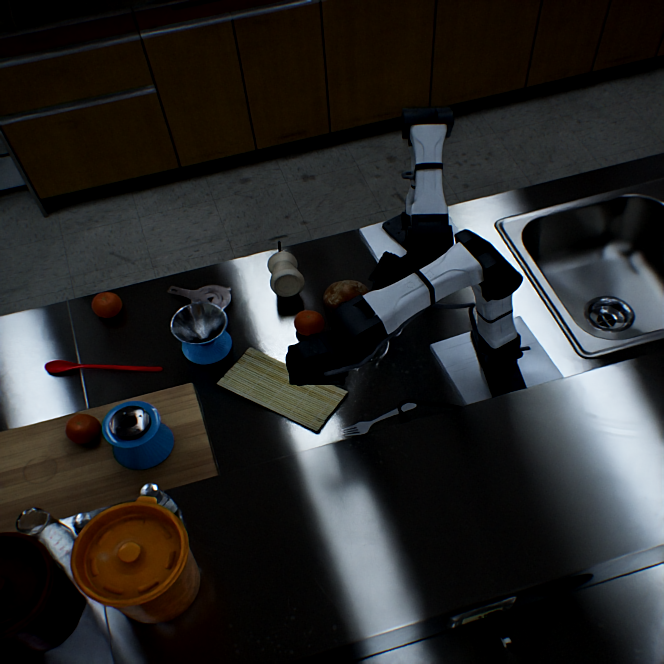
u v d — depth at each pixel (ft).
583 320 6.423
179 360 5.638
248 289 5.989
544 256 6.686
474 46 10.397
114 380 5.565
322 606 4.110
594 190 6.420
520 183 10.661
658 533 4.251
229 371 5.526
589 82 11.804
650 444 4.559
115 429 4.789
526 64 10.919
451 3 9.741
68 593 3.941
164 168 10.585
